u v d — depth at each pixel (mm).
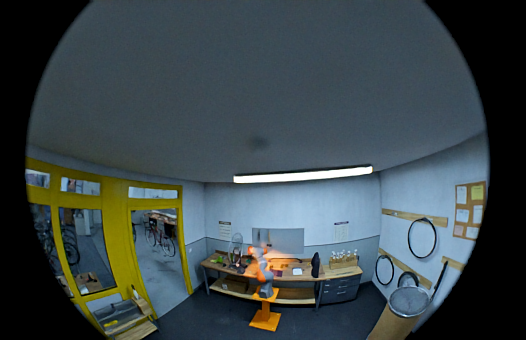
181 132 403
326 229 2085
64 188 3424
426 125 248
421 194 846
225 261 2155
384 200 1746
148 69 143
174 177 1969
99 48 55
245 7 83
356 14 65
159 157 702
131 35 72
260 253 1709
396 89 165
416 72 97
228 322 1110
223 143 531
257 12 91
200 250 2410
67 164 424
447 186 422
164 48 117
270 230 2354
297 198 2367
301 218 2265
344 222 2003
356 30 88
